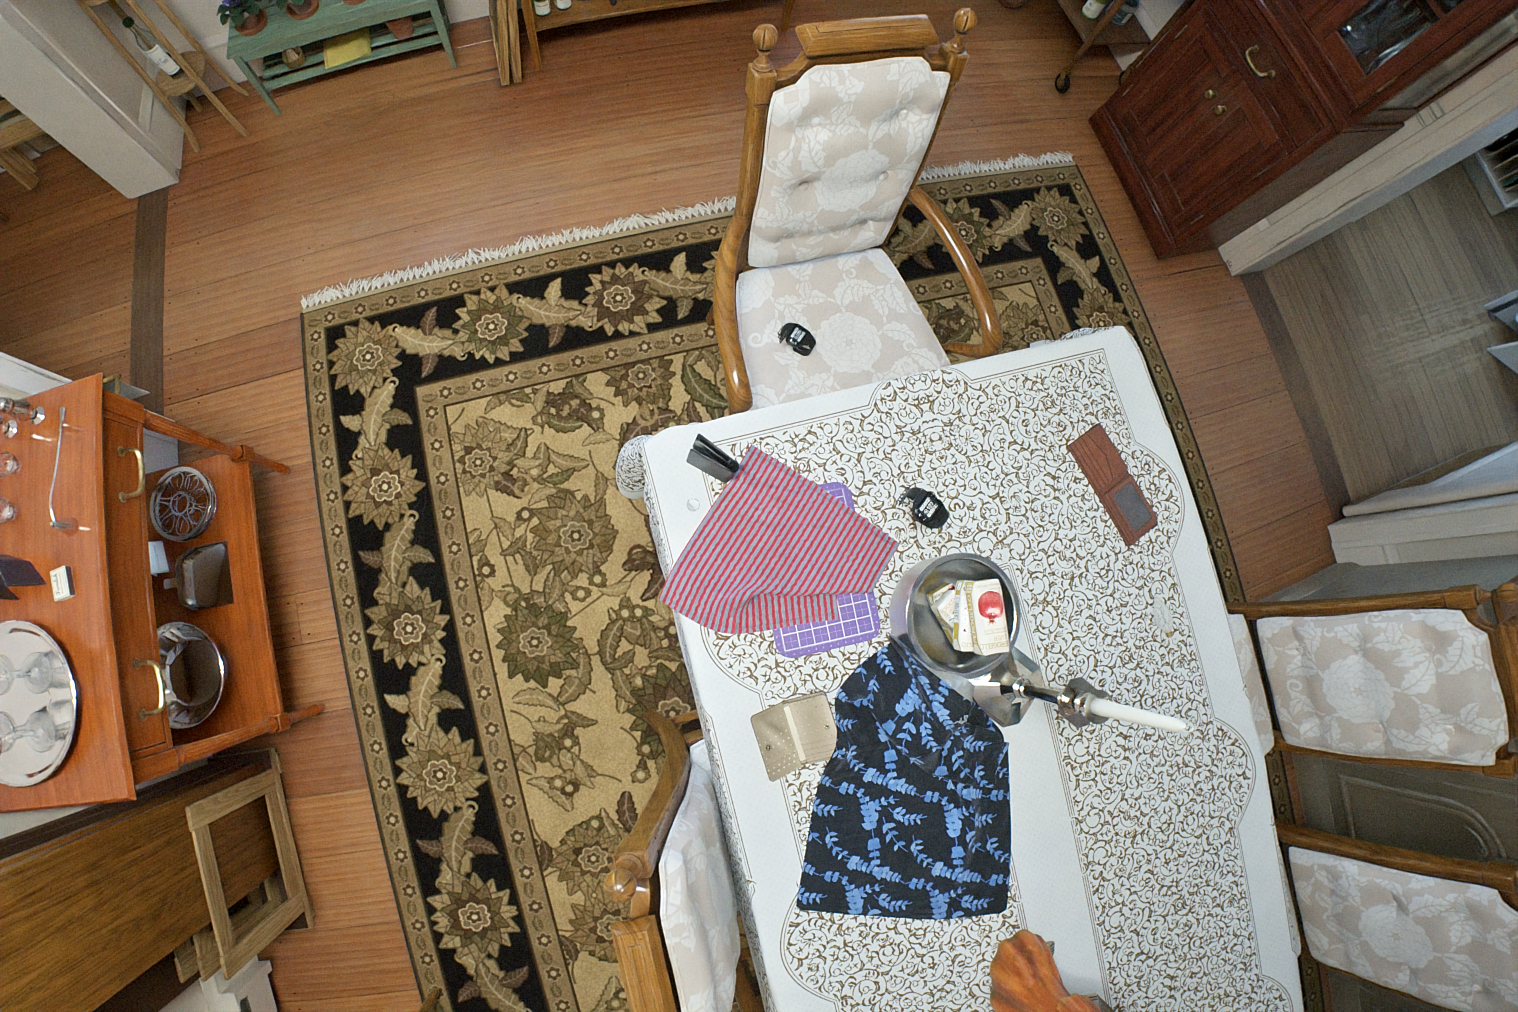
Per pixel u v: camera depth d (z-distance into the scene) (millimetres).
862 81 967
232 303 1930
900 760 953
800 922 892
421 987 1479
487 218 2005
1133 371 1109
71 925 822
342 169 2048
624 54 2171
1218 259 2043
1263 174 1538
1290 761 1634
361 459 1812
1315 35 1277
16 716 878
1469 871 760
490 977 1492
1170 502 1055
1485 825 1030
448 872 1558
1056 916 891
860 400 1085
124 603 1016
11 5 1254
